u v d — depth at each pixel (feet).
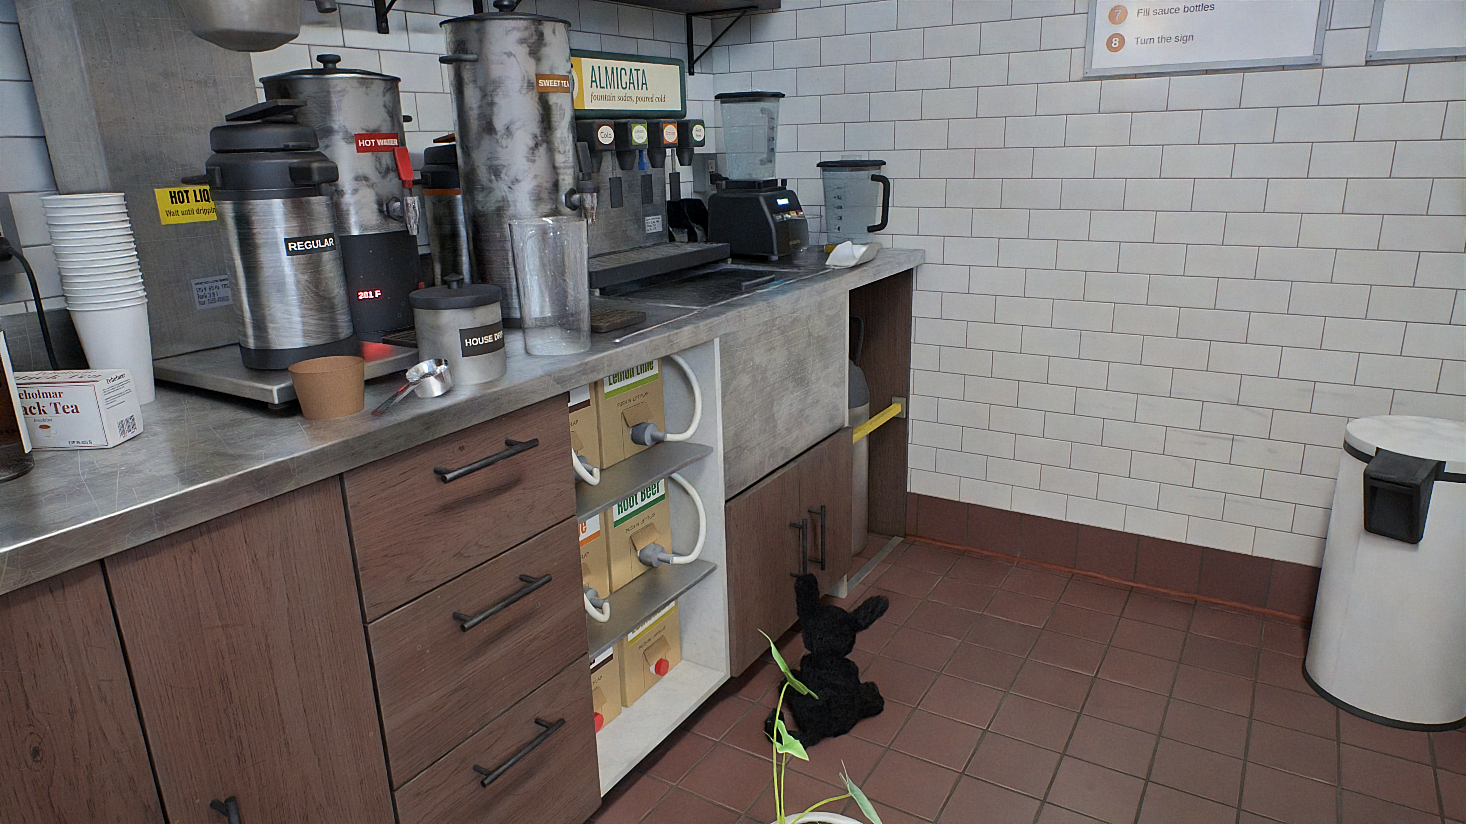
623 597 5.853
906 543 9.281
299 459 3.330
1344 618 6.373
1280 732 6.241
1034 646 7.372
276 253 3.940
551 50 5.120
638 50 8.190
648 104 7.188
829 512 7.530
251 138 3.825
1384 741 6.120
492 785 4.495
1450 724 6.202
